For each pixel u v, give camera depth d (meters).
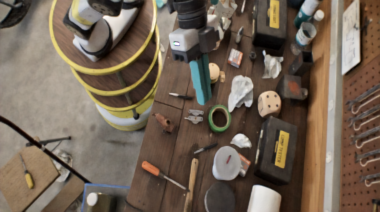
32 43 2.214
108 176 1.907
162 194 0.980
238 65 1.144
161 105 1.089
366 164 0.668
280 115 1.101
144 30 1.257
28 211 1.805
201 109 1.092
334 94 0.859
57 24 1.244
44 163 1.425
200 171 1.013
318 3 1.081
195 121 1.068
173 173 1.006
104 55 1.177
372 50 0.742
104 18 1.177
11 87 2.082
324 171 0.870
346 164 0.754
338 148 0.799
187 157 1.028
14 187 1.378
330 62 0.932
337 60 0.897
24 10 2.134
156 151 1.029
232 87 1.129
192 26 0.477
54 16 1.257
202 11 0.475
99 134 2.000
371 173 0.643
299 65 1.059
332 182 0.766
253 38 1.175
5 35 2.225
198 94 0.565
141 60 1.458
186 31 0.475
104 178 1.901
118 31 1.193
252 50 1.193
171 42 0.492
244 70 1.159
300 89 1.032
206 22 0.497
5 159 1.906
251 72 1.158
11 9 2.136
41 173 1.408
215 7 0.756
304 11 1.149
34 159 1.430
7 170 1.405
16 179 1.392
